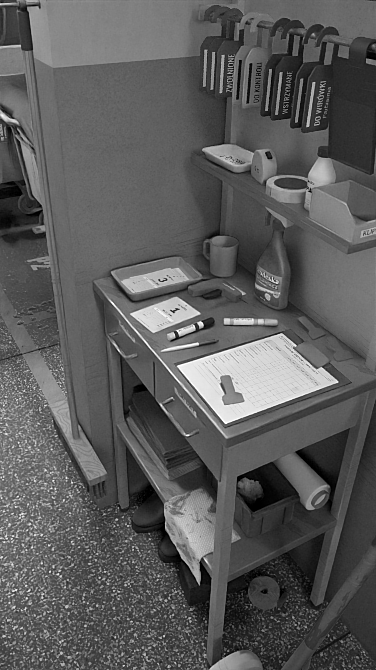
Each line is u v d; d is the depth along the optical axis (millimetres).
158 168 1560
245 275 1666
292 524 1579
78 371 1864
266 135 1449
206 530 1556
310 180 1204
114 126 1442
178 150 1562
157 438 1680
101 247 1597
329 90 1116
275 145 1428
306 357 1336
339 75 1044
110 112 1419
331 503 1639
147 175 1555
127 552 2003
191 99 1506
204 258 1749
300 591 1893
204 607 1844
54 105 1366
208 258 1694
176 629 1784
